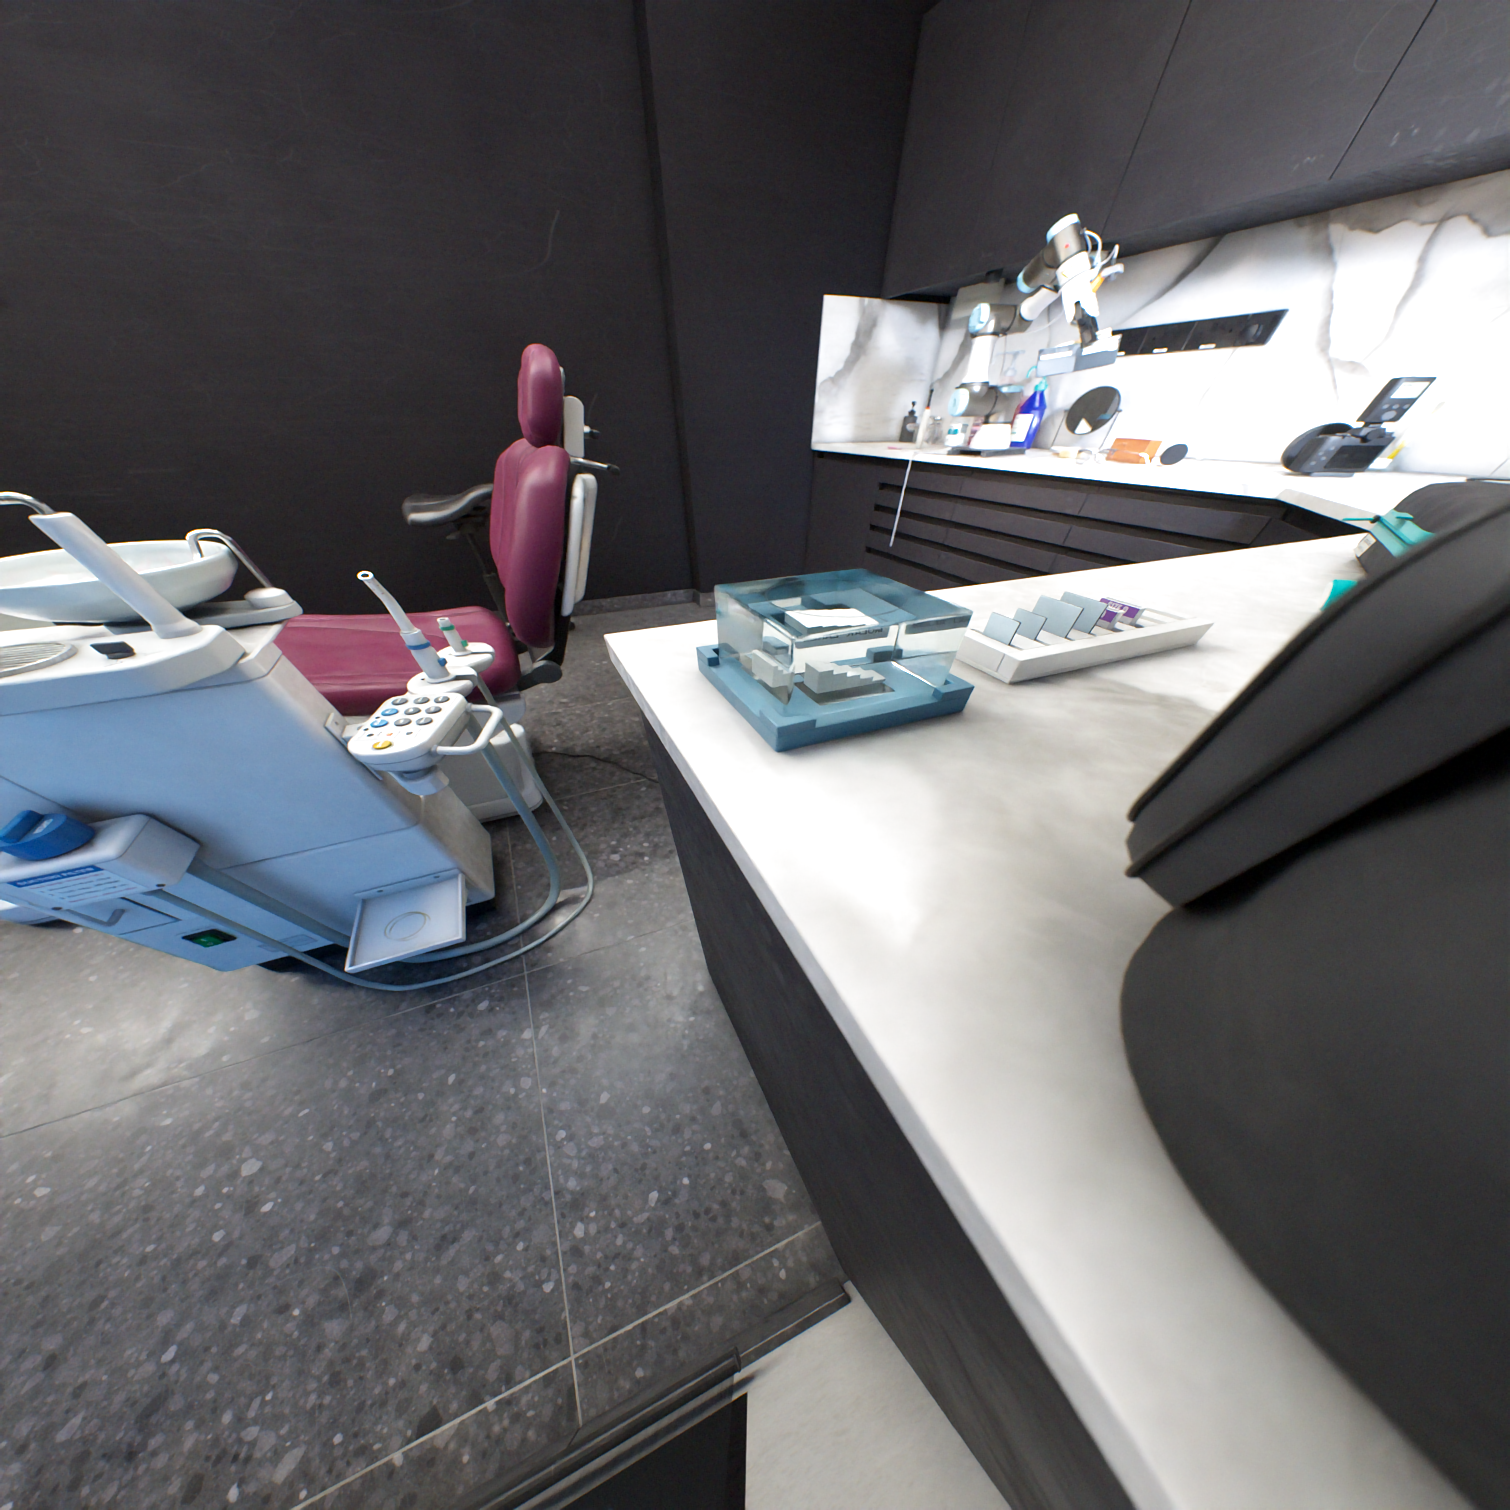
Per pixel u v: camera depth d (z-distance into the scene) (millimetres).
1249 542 1106
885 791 206
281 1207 699
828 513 2475
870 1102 184
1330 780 80
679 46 1403
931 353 2243
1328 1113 67
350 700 892
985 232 1576
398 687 914
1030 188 1427
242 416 1711
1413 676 68
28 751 517
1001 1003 132
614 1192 712
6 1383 573
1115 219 1287
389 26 1285
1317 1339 79
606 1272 646
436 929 832
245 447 1770
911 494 1984
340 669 963
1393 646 70
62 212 1317
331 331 1638
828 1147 335
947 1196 115
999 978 138
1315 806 82
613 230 1691
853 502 2273
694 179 1602
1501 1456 57
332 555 2106
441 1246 666
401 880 885
